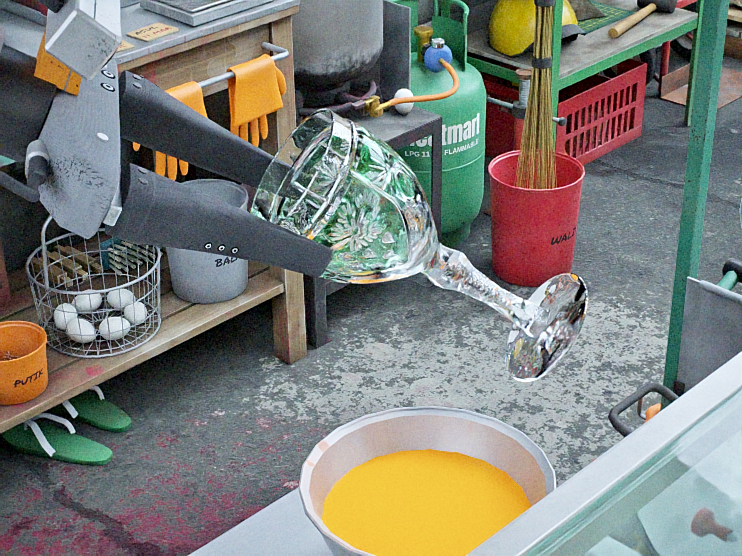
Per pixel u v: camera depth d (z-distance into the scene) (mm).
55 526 2514
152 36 2405
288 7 2578
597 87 3721
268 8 2543
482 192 3405
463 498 1131
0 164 2272
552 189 3091
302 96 2918
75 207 609
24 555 2446
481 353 2992
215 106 2980
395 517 1111
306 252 680
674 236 3441
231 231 655
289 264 681
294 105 2702
